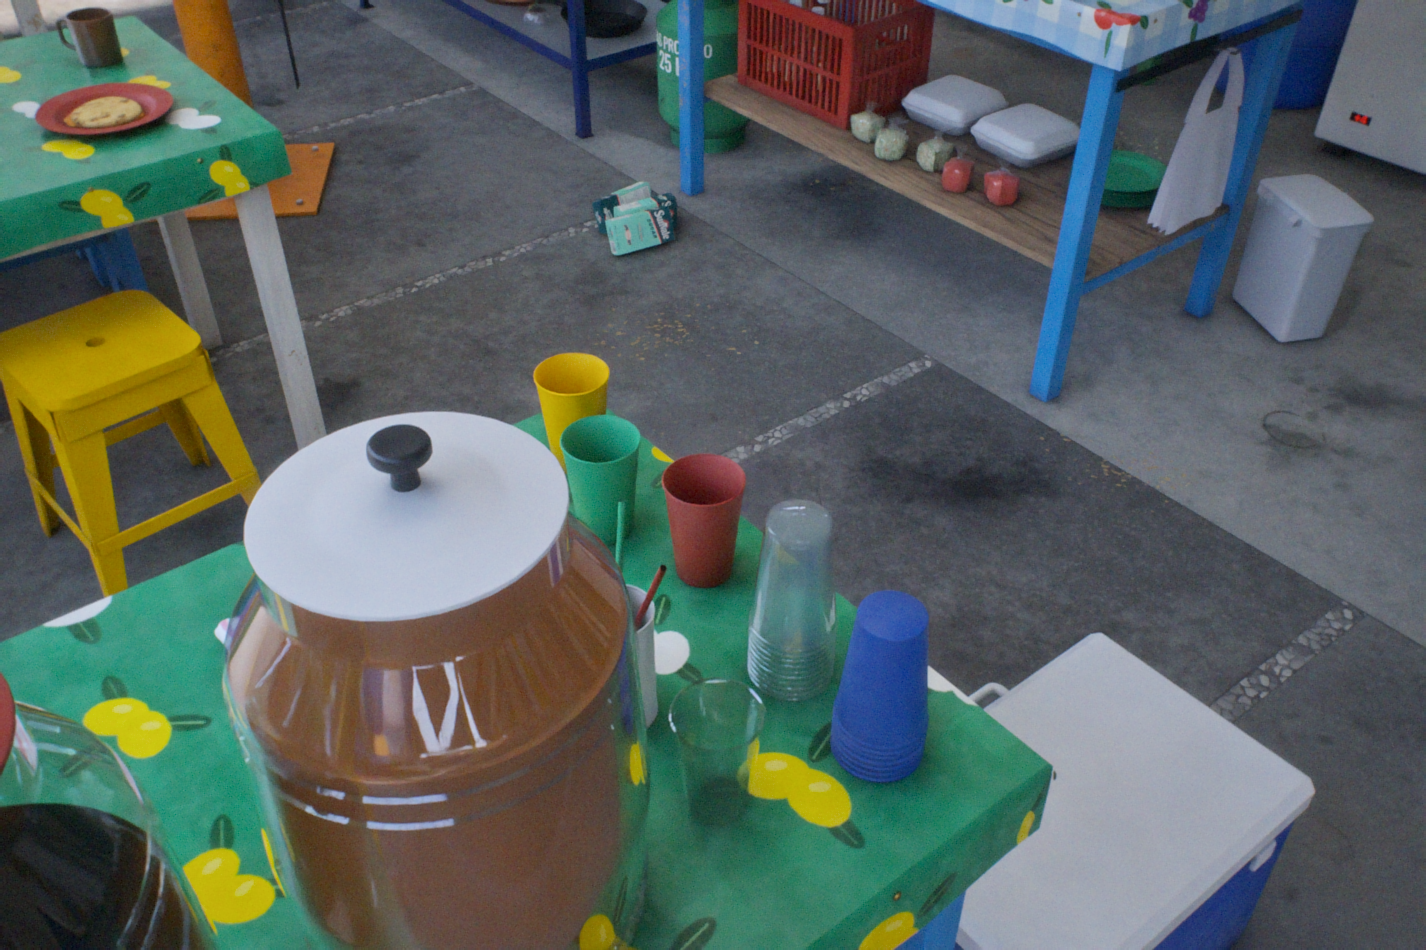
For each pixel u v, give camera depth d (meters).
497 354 2.989
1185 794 1.598
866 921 0.966
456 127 3.998
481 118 4.053
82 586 2.376
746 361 2.966
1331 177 3.709
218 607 1.200
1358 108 3.681
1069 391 2.870
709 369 2.940
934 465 2.659
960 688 2.177
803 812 1.018
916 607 0.979
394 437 0.666
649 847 0.992
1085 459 2.675
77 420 2.114
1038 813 1.092
